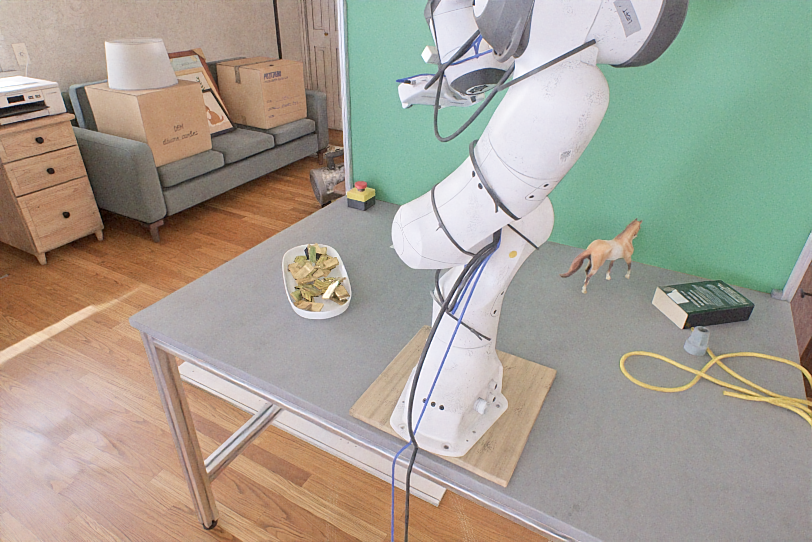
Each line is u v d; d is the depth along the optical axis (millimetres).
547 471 799
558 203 1420
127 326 2377
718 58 1099
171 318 1134
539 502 753
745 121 1125
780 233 1186
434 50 1044
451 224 670
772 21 1030
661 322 1145
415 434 829
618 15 485
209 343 1060
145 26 3589
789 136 1098
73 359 2174
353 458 1738
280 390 948
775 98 1081
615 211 1352
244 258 1372
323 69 5053
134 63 2834
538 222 741
